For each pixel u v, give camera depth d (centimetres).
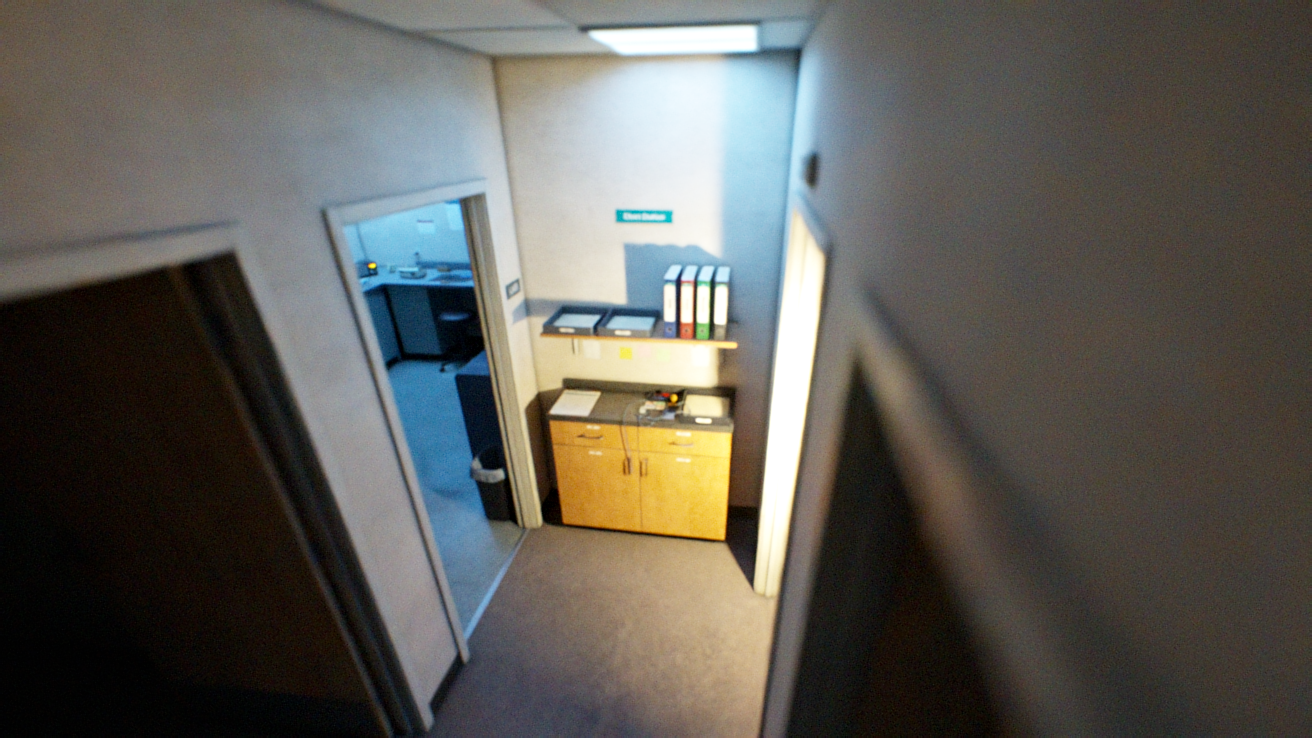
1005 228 32.6
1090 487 23.3
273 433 149.8
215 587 181.6
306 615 182.8
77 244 97.6
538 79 238.3
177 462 154.2
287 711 216.2
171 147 111.4
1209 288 18.2
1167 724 18.9
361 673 196.7
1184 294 19.2
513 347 278.1
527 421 306.8
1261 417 16.2
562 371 309.8
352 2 140.5
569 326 260.2
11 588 234.2
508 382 283.7
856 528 84.9
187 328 130.6
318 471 154.5
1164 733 19.0
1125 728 19.4
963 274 38.5
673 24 165.7
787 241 228.4
